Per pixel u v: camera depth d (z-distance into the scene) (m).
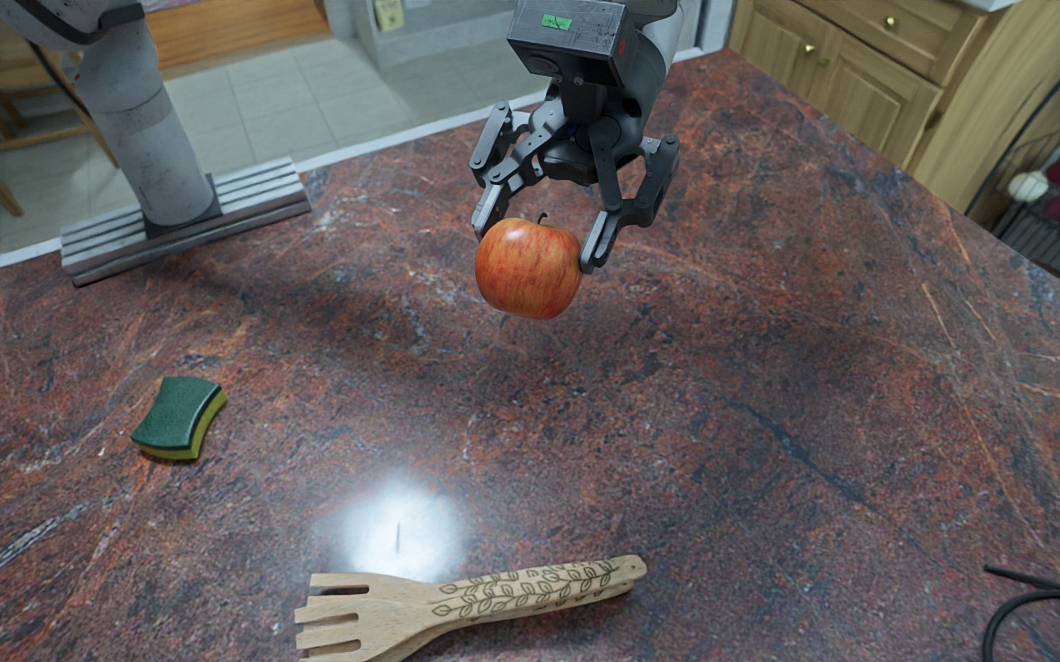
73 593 0.607
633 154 0.454
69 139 2.602
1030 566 0.603
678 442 0.696
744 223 0.911
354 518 0.650
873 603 0.585
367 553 0.628
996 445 0.682
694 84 1.142
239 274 0.872
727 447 0.690
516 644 0.573
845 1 1.544
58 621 0.591
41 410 0.740
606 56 0.365
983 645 0.558
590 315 0.811
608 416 0.718
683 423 0.710
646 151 0.442
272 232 0.923
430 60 2.898
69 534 0.644
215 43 3.076
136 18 0.703
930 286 0.829
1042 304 0.806
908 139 1.511
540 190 0.968
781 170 0.984
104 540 0.640
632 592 0.599
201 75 2.885
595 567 0.551
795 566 0.609
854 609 0.582
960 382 0.734
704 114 1.083
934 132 1.464
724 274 0.850
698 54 1.214
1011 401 0.716
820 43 1.648
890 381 0.738
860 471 0.669
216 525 0.649
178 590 0.608
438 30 2.844
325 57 2.943
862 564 0.608
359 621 0.558
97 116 0.743
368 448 0.700
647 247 0.886
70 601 0.602
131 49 0.727
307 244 0.905
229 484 0.677
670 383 0.744
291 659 0.568
